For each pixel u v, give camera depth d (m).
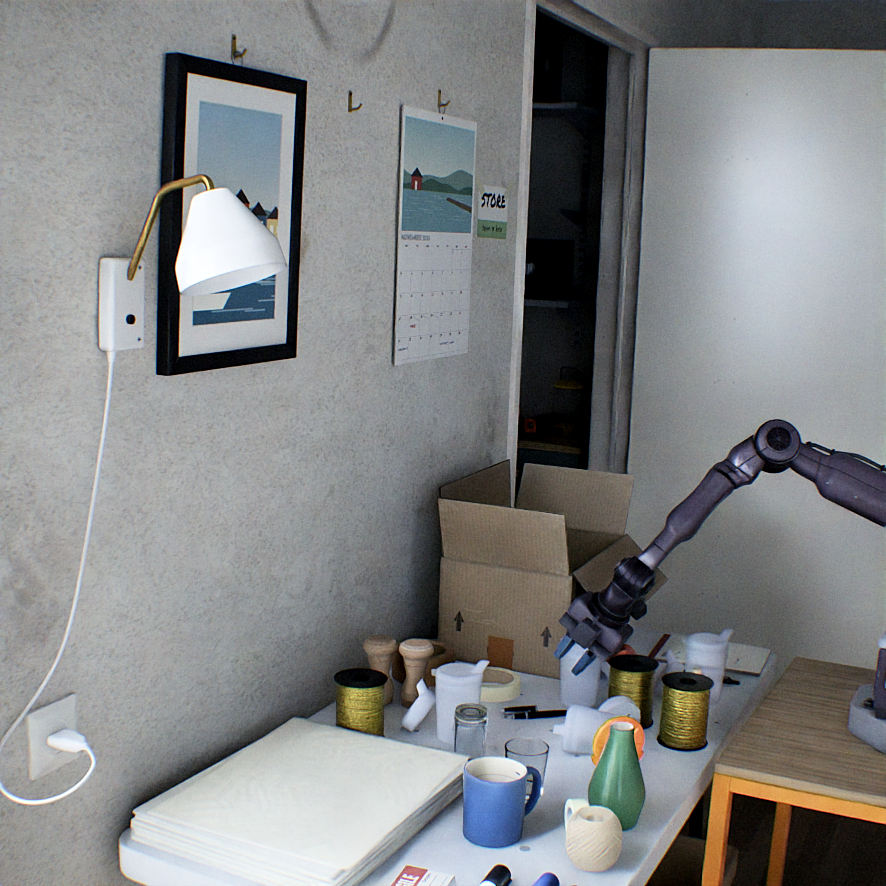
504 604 2.141
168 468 1.556
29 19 1.243
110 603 1.474
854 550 3.189
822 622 3.247
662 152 3.259
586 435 4.027
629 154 3.328
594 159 4.111
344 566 2.007
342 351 1.931
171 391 1.546
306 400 1.848
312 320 1.840
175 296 1.499
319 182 1.815
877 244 3.065
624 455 3.465
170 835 1.454
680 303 3.294
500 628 2.150
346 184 1.887
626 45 3.216
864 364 3.118
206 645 1.669
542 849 1.509
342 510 1.982
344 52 1.838
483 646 2.169
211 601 1.671
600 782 1.556
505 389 2.560
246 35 1.604
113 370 1.439
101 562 1.452
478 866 1.461
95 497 1.408
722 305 3.249
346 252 1.910
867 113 3.030
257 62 1.635
